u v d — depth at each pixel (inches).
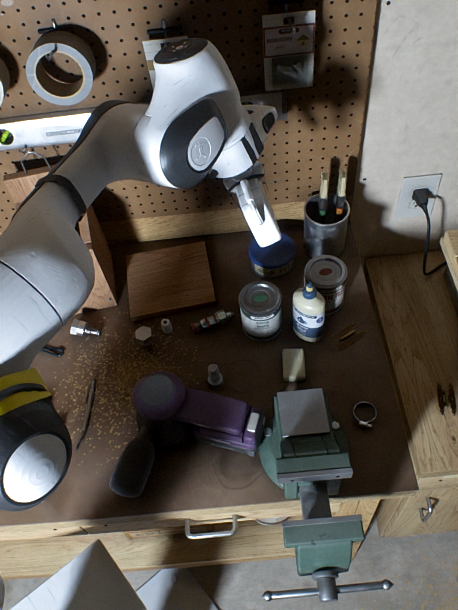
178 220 51.97
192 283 49.76
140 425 41.52
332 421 41.56
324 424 37.15
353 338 46.06
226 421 38.35
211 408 38.99
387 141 47.55
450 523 63.88
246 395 43.94
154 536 64.61
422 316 55.11
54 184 26.42
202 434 39.57
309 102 42.47
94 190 28.38
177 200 49.69
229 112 28.17
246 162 30.42
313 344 46.10
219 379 43.95
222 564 69.99
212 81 26.77
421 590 66.50
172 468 41.10
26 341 21.66
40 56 35.35
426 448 47.66
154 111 26.22
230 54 38.88
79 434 43.20
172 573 69.37
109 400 44.64
